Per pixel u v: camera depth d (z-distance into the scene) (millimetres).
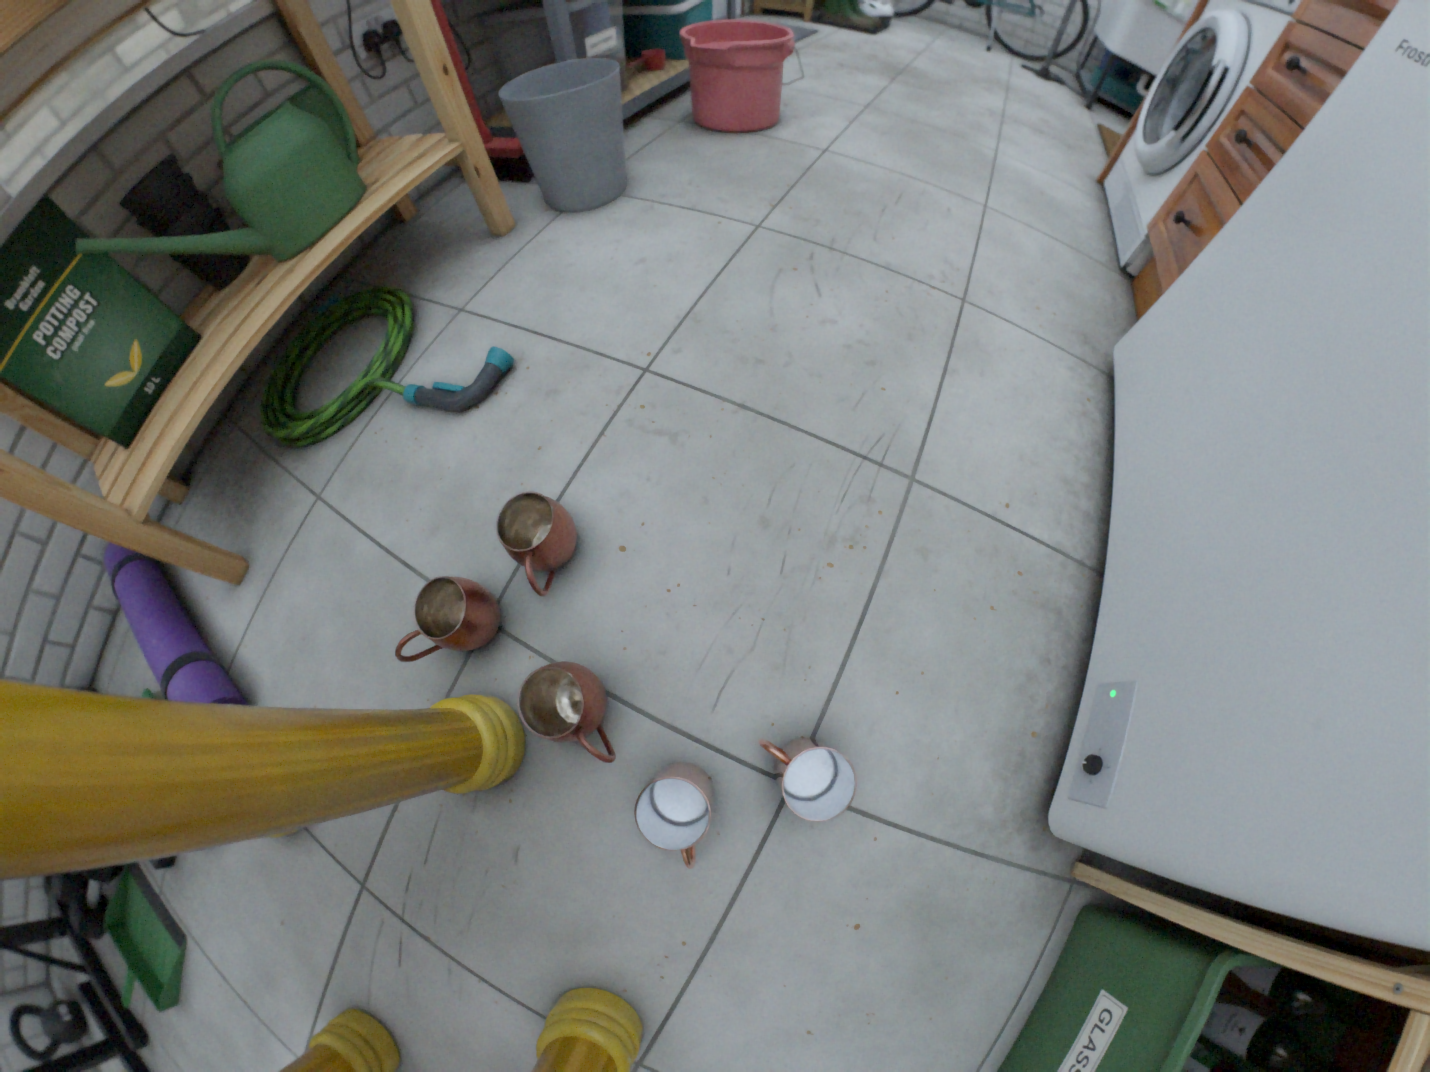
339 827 442
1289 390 274
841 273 776
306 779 197
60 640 375
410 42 412
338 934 384
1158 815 284
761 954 418
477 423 656
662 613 561
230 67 326
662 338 711
